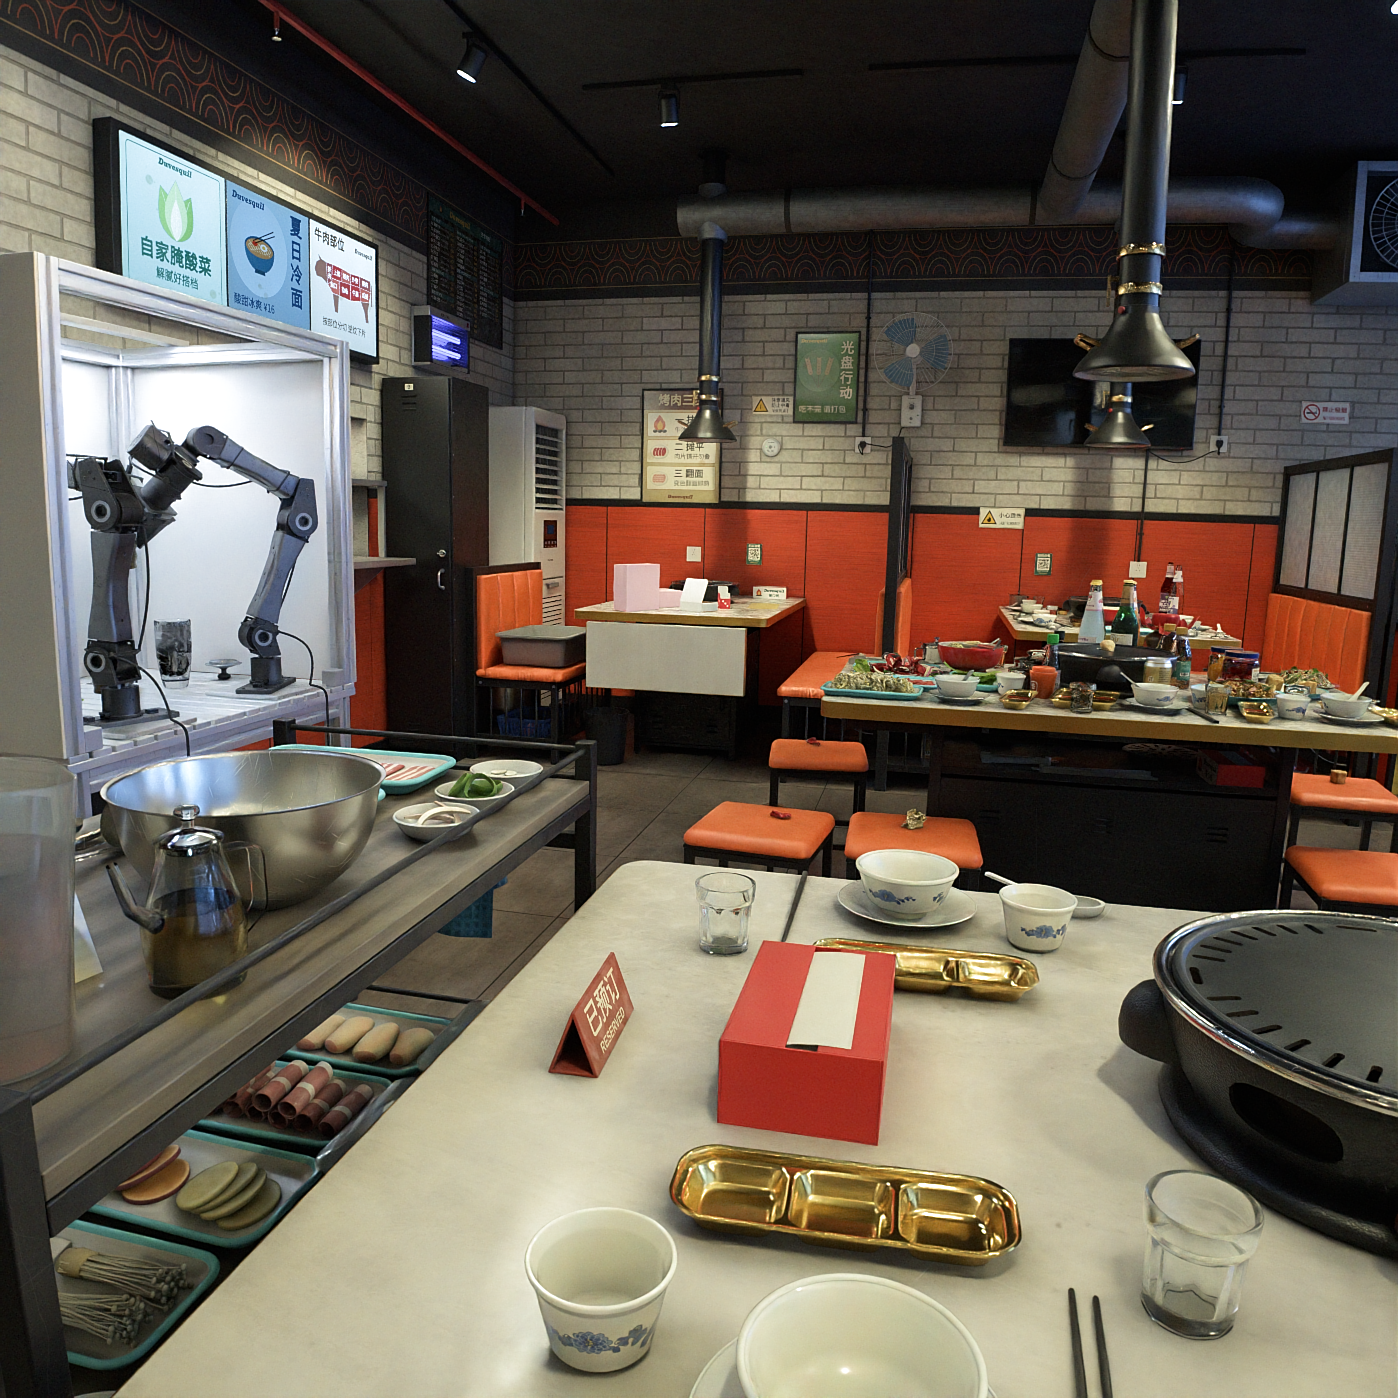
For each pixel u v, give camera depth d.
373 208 4.596
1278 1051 0.627
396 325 4.873
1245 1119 0.659
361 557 4.654
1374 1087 0.584
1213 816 2.559
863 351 5.761
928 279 5.621
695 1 3.568
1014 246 5.494
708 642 4.685
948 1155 0.700
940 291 5.618
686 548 6.168
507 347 6.127
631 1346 0.503
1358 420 5.240
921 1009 0.918
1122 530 5.597
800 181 5.514
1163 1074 0.780
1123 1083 0.795
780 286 5.808
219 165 3.592
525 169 5.411
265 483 2.183
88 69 2.984
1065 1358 0.521
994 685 2.703
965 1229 0.624
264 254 3.774
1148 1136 0.723
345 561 2.355
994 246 5.517
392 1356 0.514
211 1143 1.058
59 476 1.565
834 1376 0.486
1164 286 5.355
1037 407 5.533
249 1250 0.922
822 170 5.326
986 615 5.834
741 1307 0.557
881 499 5.867
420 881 0.895
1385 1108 0.568
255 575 2.450
